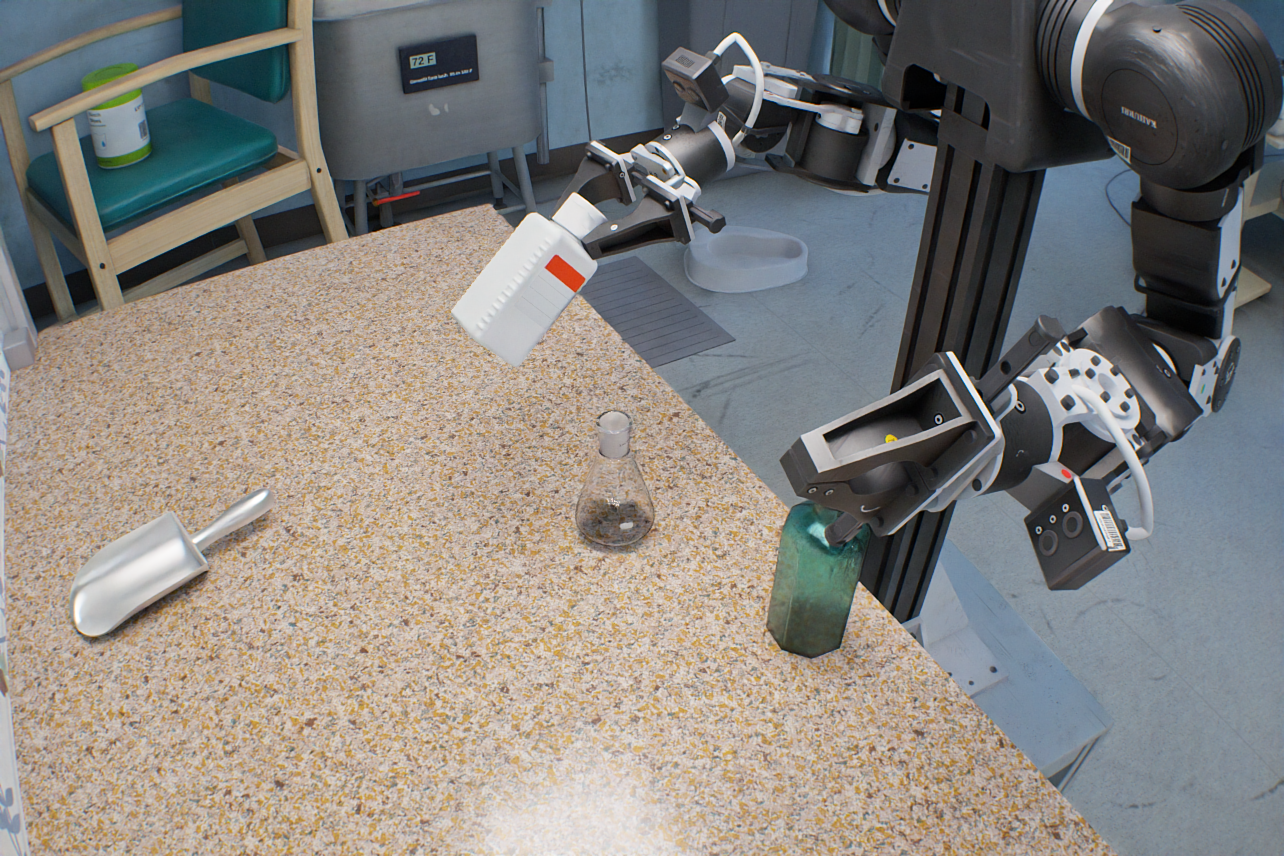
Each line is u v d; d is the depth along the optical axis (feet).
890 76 2.105
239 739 2.126
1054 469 1.415
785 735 2.179
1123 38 1.464
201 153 5.592
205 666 2.295
